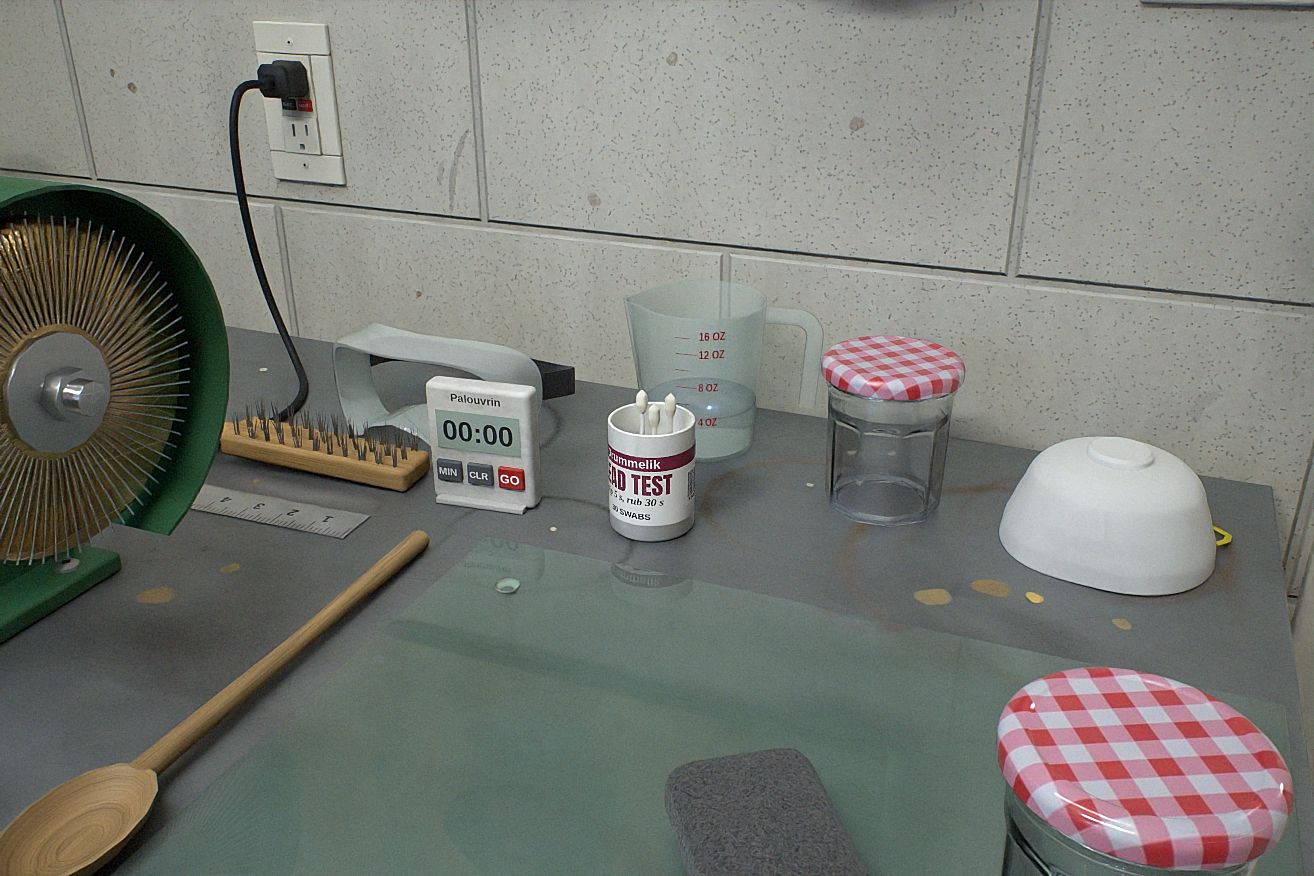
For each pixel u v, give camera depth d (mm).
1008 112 756
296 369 950
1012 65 744
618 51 840
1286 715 556
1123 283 769
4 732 548
